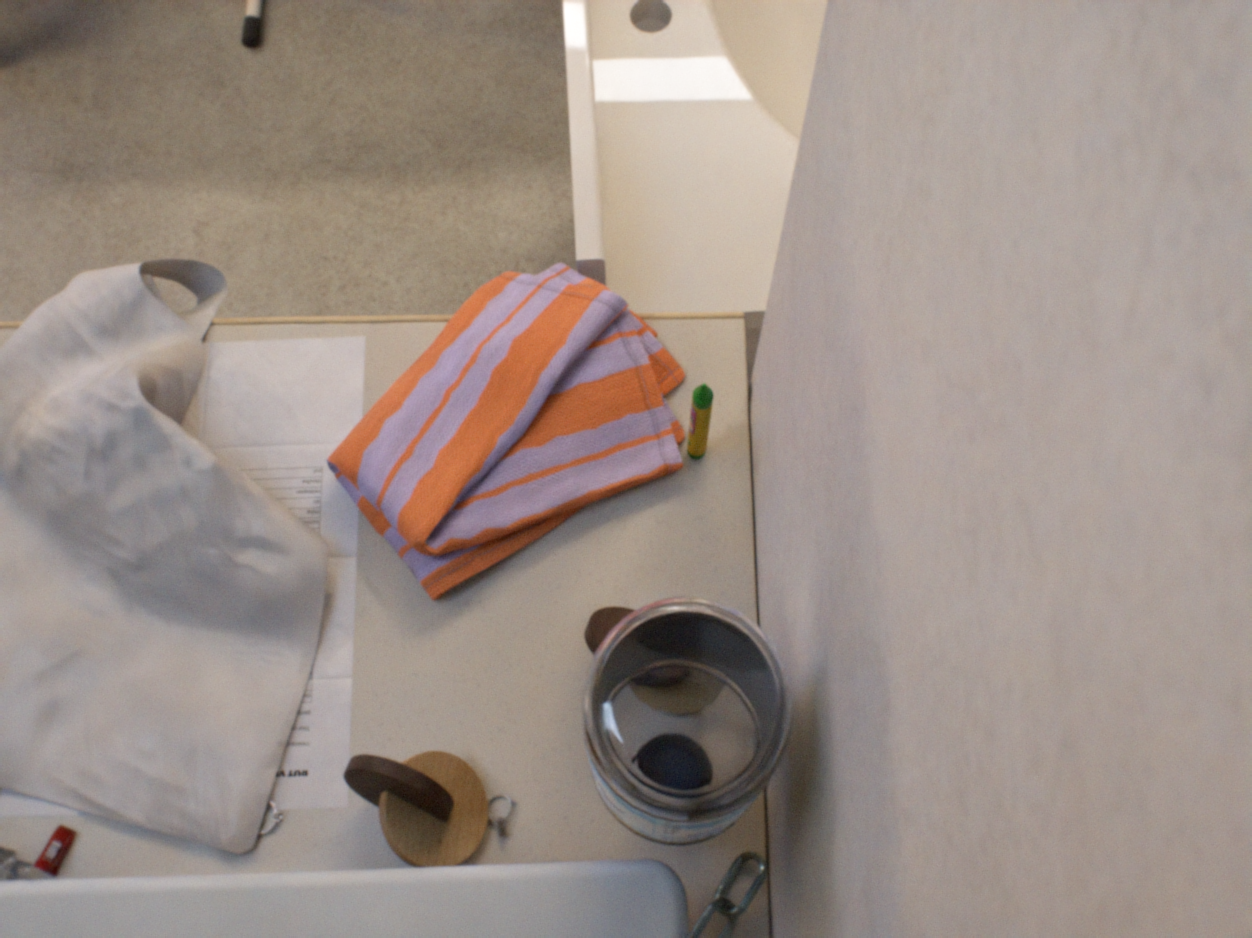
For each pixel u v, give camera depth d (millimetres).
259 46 2009
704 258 928
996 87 257
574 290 809
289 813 723
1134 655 189
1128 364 190
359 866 713
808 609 546
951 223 296
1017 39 242
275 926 591
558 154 1930
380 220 1895
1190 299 168
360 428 771
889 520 372
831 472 480
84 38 2021
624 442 783
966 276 283
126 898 596
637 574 769
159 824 715
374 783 685
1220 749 160
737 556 772
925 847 327
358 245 1880
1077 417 213
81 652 752
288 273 1866
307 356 823
